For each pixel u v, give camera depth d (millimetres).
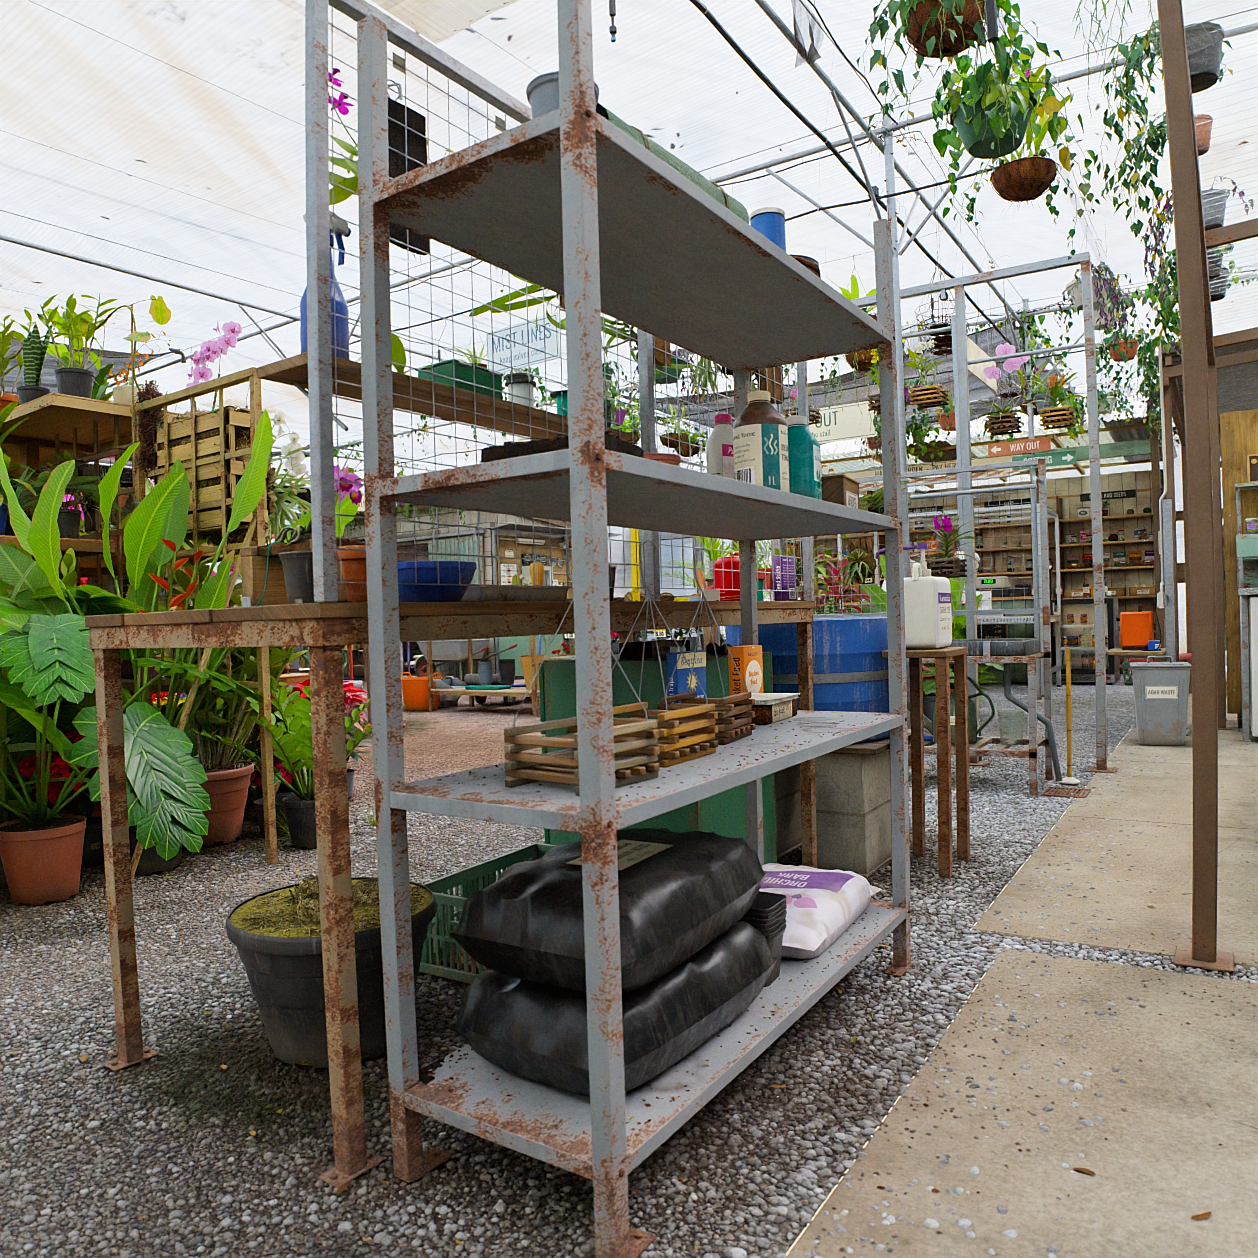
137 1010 1709
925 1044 1713
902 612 2080
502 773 1439
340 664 1342
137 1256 1153
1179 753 4862
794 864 3001
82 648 2471
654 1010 1304
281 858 3266
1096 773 4386
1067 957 2096
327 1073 1668
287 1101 1566
